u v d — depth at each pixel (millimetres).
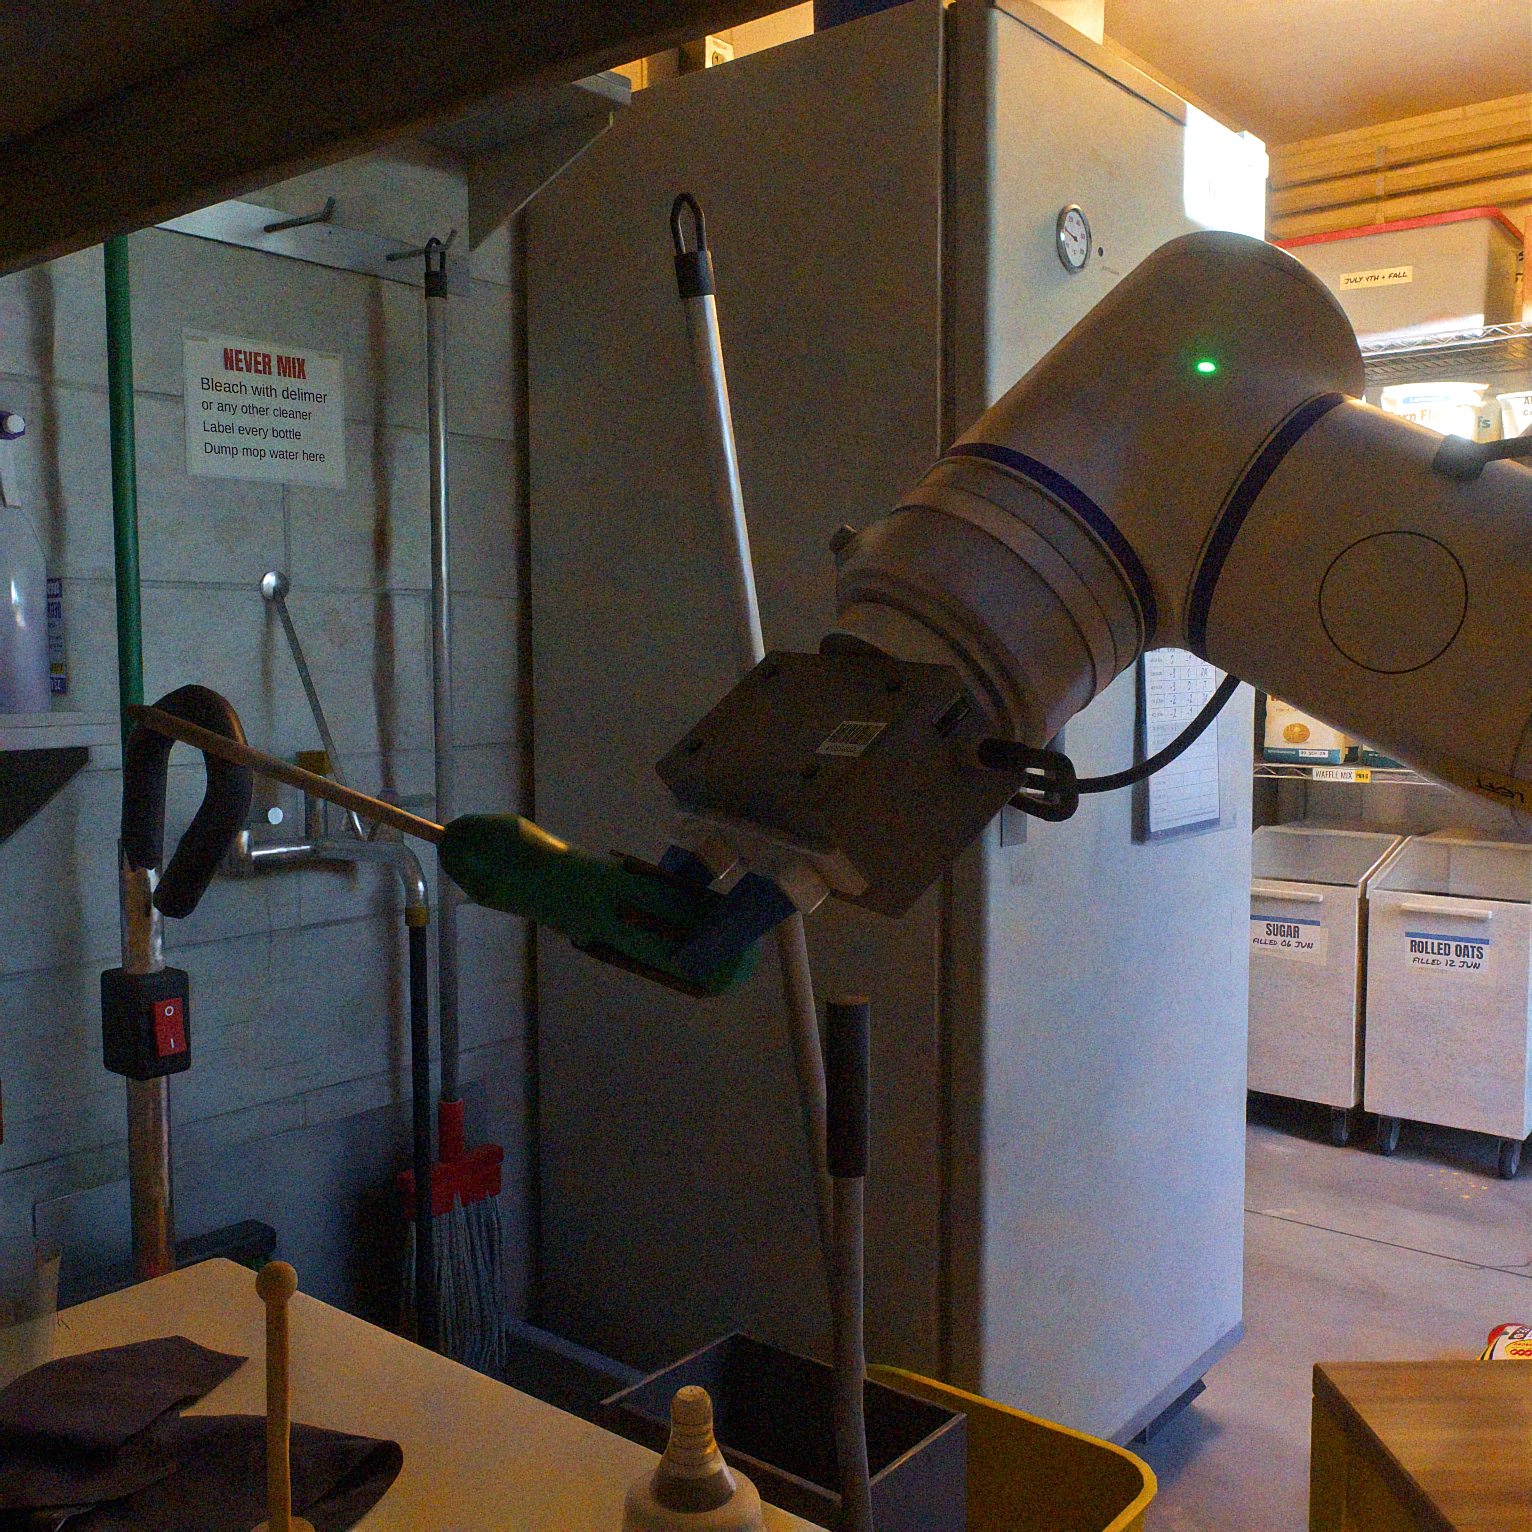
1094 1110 1846
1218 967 2123
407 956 1952
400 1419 587
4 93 223
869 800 453
